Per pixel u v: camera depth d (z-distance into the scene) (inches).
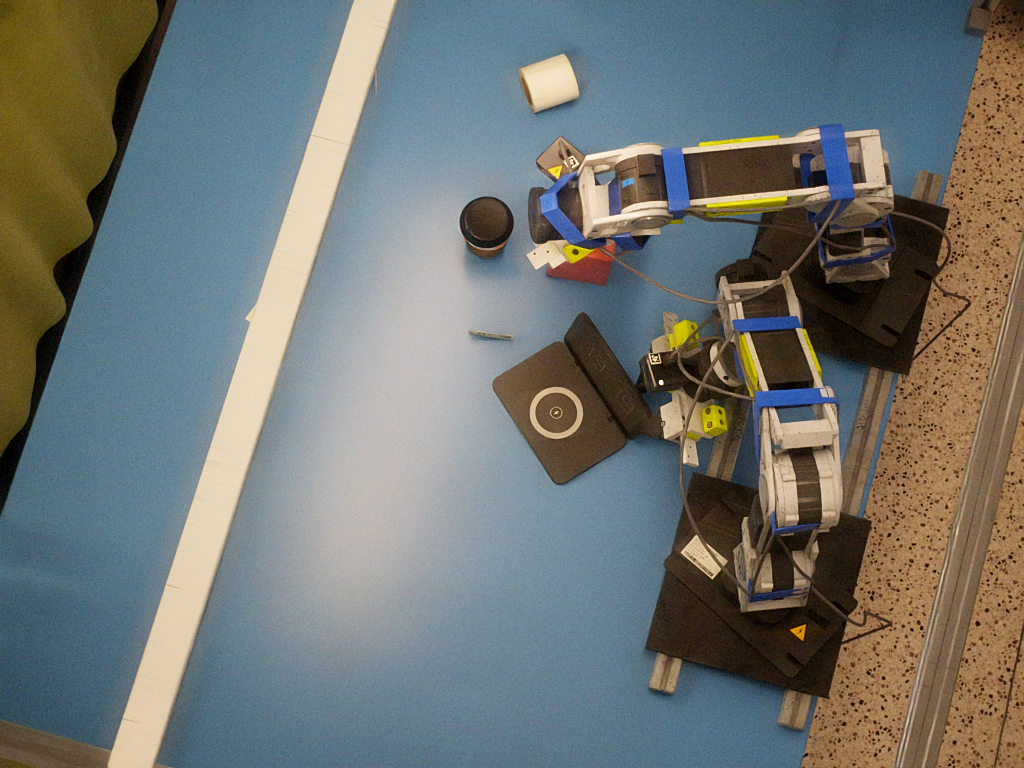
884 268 95.41
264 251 100.71
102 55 97.71
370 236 101.01
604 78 103.06
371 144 102.00
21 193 90.41
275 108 102.24
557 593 97.64
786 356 84.66
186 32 102.94
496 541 98.07
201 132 101.88
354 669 96.63
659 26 103.71
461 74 102.89
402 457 98.78
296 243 70.20
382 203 101.38
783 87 103.23
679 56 103.41
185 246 100.64
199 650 96.61
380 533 97.99
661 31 103.66
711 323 100.59
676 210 81.39
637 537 98.30
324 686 96.43
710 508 97.24
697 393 86.73
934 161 102.64
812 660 95.89
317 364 99.61
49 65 86.99
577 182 85.18
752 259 99.43
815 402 81.53
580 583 97.77
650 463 99.06
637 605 97.63
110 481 98.14
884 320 98.98
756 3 104.12
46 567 97.21
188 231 100.81
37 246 96.20
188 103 102.17
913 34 104.01
